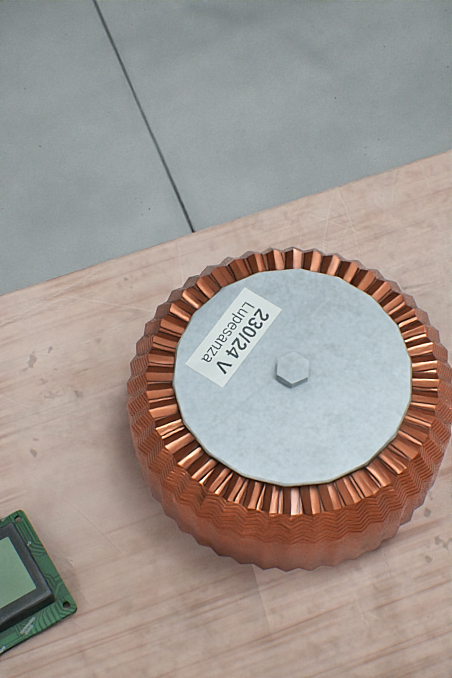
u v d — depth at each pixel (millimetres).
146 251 470
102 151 1508
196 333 405
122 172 1496
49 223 1468
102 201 1480
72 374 450
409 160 1502
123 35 1578
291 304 409
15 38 1576
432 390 401
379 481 388
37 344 455
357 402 395
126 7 1595
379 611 415
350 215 476
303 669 408
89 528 427
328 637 412
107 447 439
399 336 405
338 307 409
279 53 1566
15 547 412
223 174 1495
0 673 408
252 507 385
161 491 402
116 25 1584
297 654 410
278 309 409
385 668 408
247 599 417
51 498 431
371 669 408
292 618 415
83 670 408
